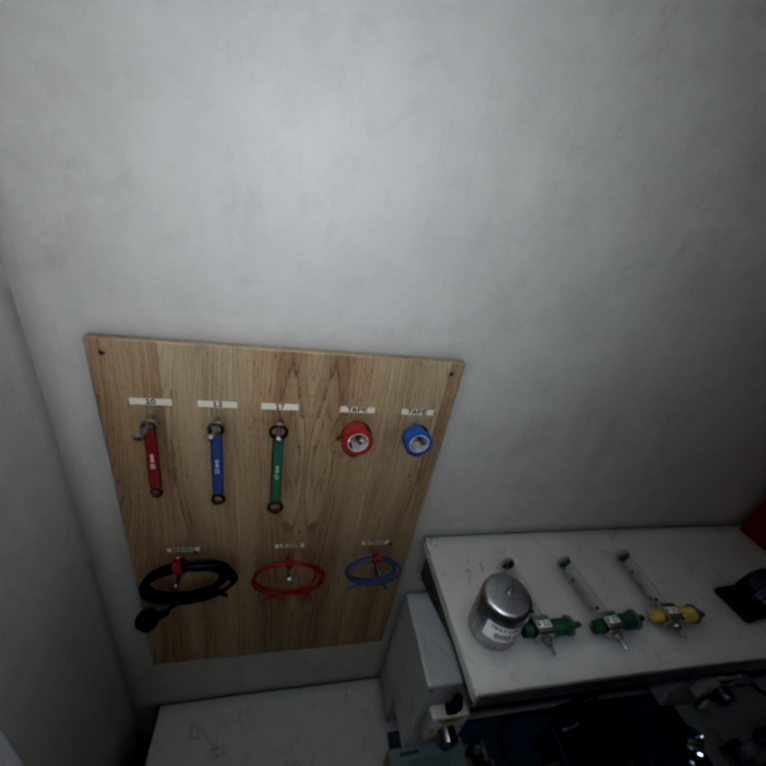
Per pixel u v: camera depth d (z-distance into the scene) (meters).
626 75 0.477
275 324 0.559
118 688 0.893
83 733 0.739
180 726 0.987
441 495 0.801
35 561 0.557
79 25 0.377
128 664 0.906
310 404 0.618
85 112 0.408
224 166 0.452
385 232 0.521
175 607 0.809
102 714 0.817
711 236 0.609
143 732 1.071
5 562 0.496
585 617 0.752
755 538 1.014
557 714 1.060
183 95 0.414
